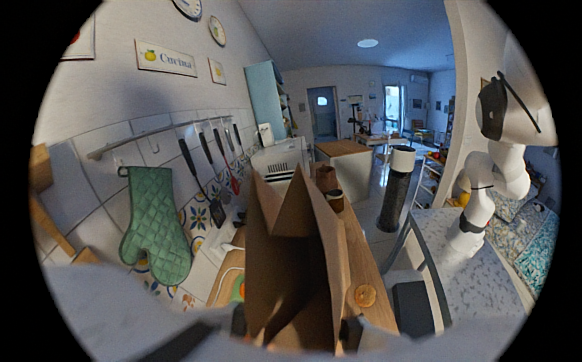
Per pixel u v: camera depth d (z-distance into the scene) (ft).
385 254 3.866
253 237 0.269
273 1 2.524
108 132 0.448
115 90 0.428
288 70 11.720
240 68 2.890
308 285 0.774
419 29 3.104
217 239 1.621
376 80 11.543
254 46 4.094
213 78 1.766
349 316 0.927
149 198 0.689
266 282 0.283
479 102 0.325
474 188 0.850
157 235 0.703
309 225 0.453
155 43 0.603
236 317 0.182
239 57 2.789
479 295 0.499
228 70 2.288
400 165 3.406
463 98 1.612
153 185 0.733
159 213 0.758
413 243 3.832
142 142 0.763
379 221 4.949
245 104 3.229
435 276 1.015
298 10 3.211
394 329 0.692
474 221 0.859
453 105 7.699
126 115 0.587
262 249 0.296
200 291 1.131
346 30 4.812
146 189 0.671
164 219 0.793
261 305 0.236
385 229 4.670
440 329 1.360
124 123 0.569
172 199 0.907
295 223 0.345
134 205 0.576
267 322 0.228
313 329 0.273
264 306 0.243
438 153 3.149
